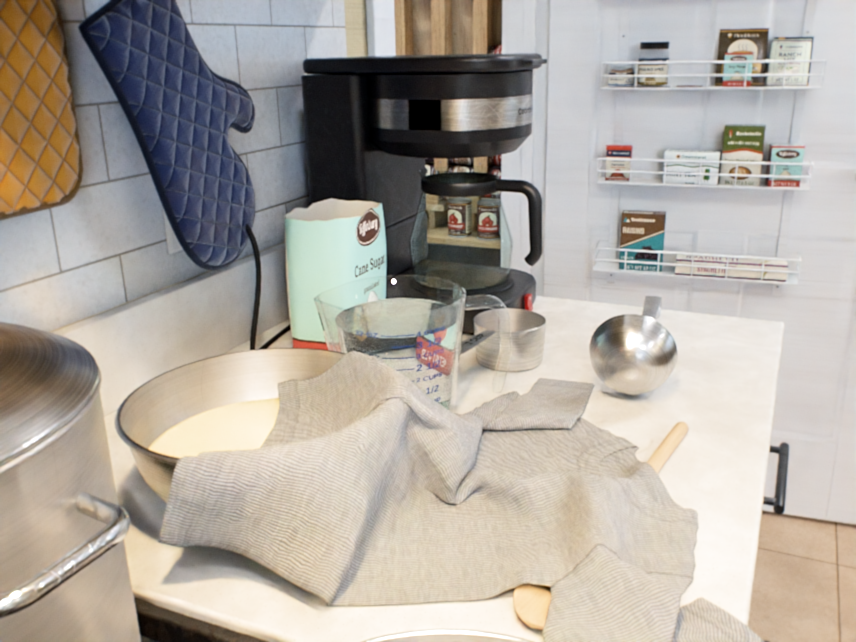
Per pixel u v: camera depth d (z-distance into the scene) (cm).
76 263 79.4
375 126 100.4
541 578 54.0
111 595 39.6
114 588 40.1
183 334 91.9
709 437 75.7
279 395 73.0
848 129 191.6
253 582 56.5
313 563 53.3
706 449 73.5
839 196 196.4
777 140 197.4
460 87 93.4
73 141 71.5
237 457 53.5
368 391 68.0
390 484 60.6
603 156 212.7
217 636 51.5
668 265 215.3
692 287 214.8
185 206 80.8
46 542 34.3
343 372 71.3
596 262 218.0
